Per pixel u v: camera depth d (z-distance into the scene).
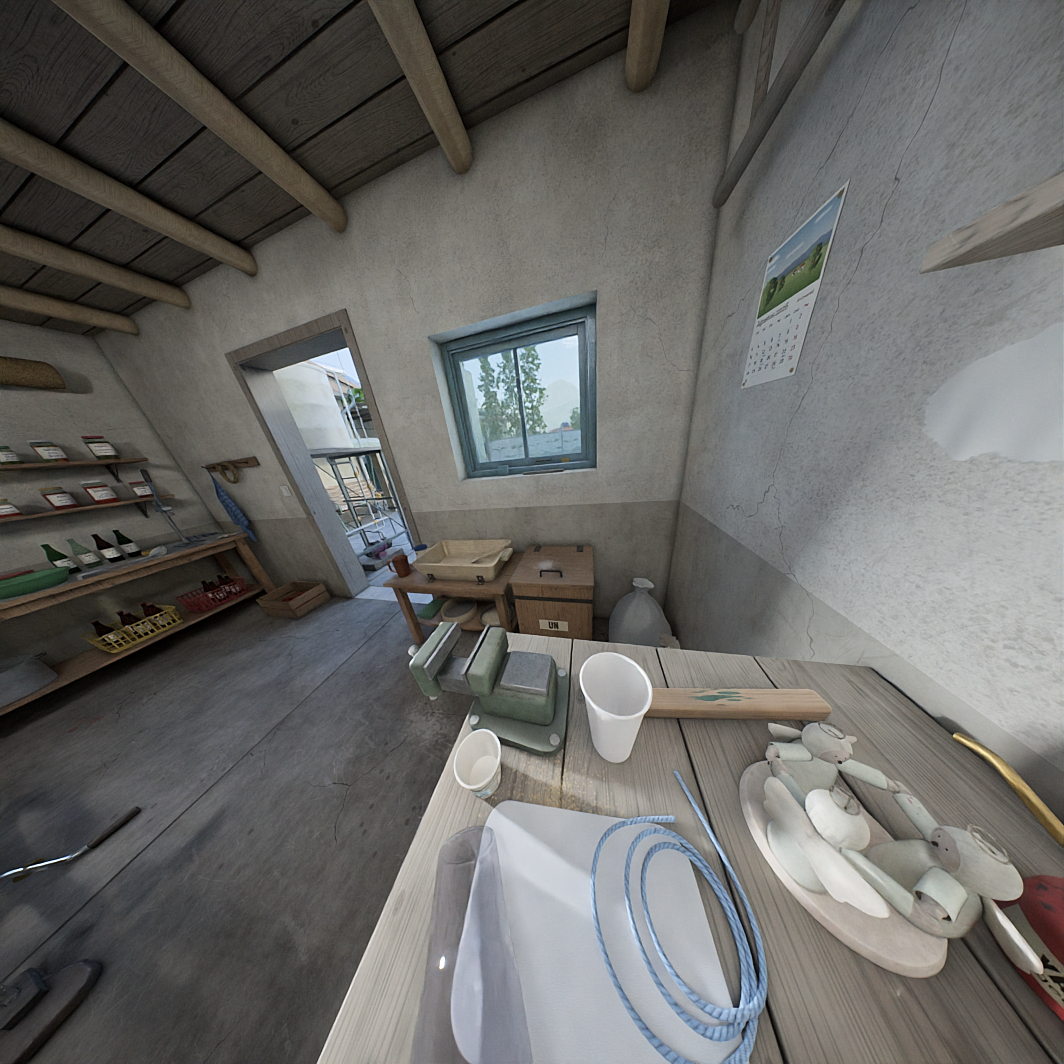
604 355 1.087
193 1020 0.559
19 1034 0.539
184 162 0.875
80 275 1.152
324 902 0.703
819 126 0.470
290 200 1.051
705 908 0.215
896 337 0.361
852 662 0.430
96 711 1.417
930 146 0.319
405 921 0.226
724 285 0.815
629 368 1.085
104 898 0.747
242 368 1.583
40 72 0.645
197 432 1.918
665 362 1.045
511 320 1.171
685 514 1.193
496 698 0.355
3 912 0.737
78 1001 0.583
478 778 0.319
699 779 0.297
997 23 0.263
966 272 0.291
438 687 0.411
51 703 1.508
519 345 1.267
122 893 0.753
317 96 0.762
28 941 0.682
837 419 0.453
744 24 0.571
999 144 0.264
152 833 0.882
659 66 0.739
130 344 1.706
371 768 1.012
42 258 1.052
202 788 1.002
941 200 0.310
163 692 1.502
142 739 1.228
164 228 1.000
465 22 0.661
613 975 0.188
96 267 1.163
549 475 1.380
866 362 0.402
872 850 0.215
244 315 1.409
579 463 1.420
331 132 0.851
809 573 0.516
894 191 0.358
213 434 1.883
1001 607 0.270
